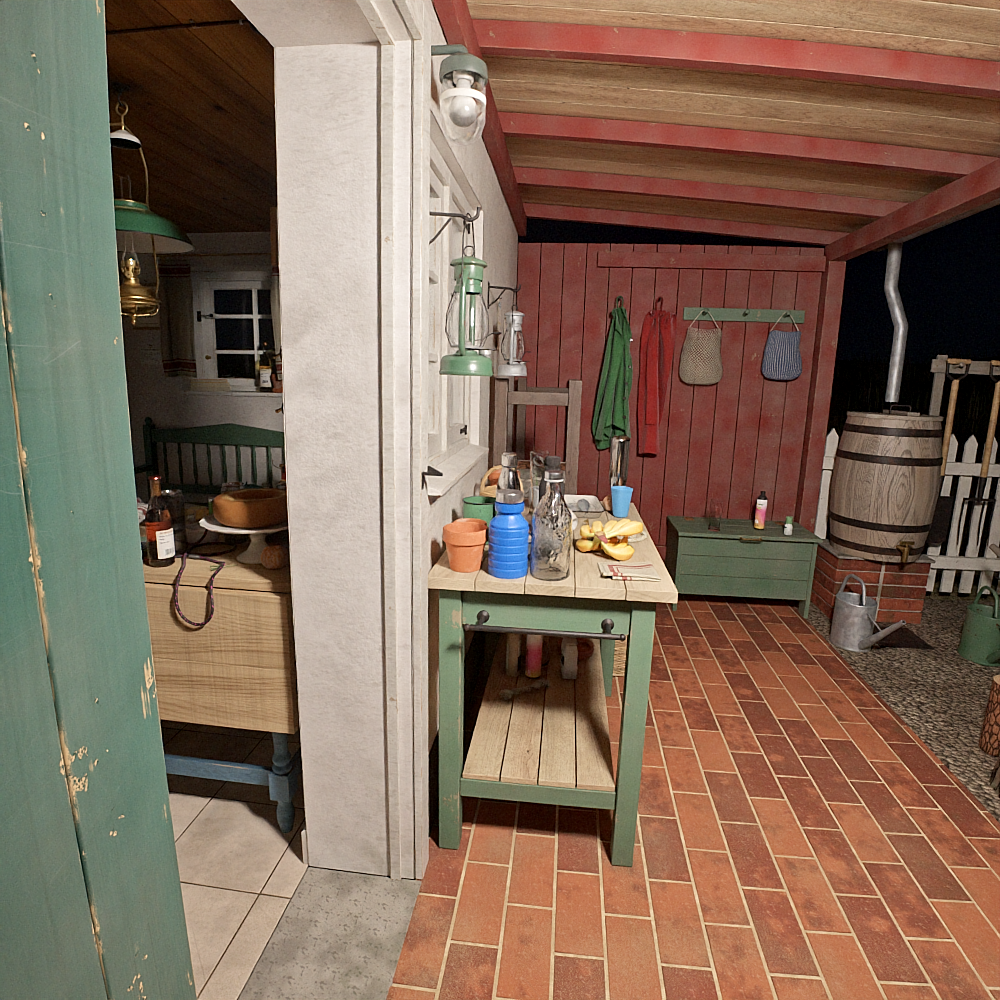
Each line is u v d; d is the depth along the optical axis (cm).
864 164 206.1
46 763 28.8
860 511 304.0
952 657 276.0
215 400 348.7
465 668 213.9
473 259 121.4
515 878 149.1
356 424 126.9
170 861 41.7
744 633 300.2
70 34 29.3
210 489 354.9
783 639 293.9
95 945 32.4
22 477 27.5
